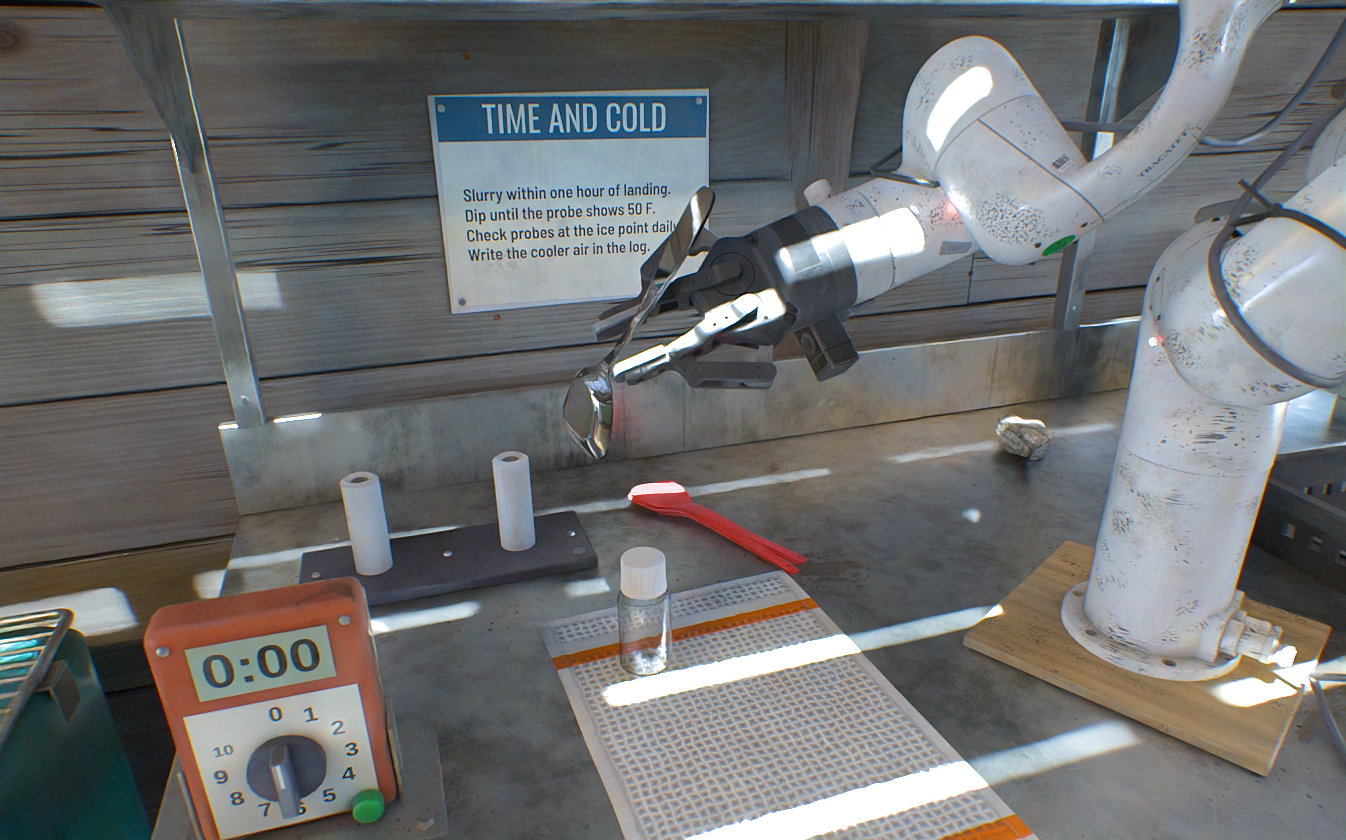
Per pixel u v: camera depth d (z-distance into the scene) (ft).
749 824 1.695
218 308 2.630
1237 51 1.495
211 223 2.537
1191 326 1.596
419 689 2.100
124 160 2.744
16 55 2.566
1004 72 1.684
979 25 3.438
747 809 1.730
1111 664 2.090
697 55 3.154
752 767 1.835
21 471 2.996
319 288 3.065
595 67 3.065
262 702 1.561
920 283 3.809
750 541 2.690
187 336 2.993
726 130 3.292
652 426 3.292
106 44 2.619
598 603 2.431
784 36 3.223
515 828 1.707
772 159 3.390
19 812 2.154
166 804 1.776
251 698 1.554
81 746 2.552
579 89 3.076
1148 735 1.911
